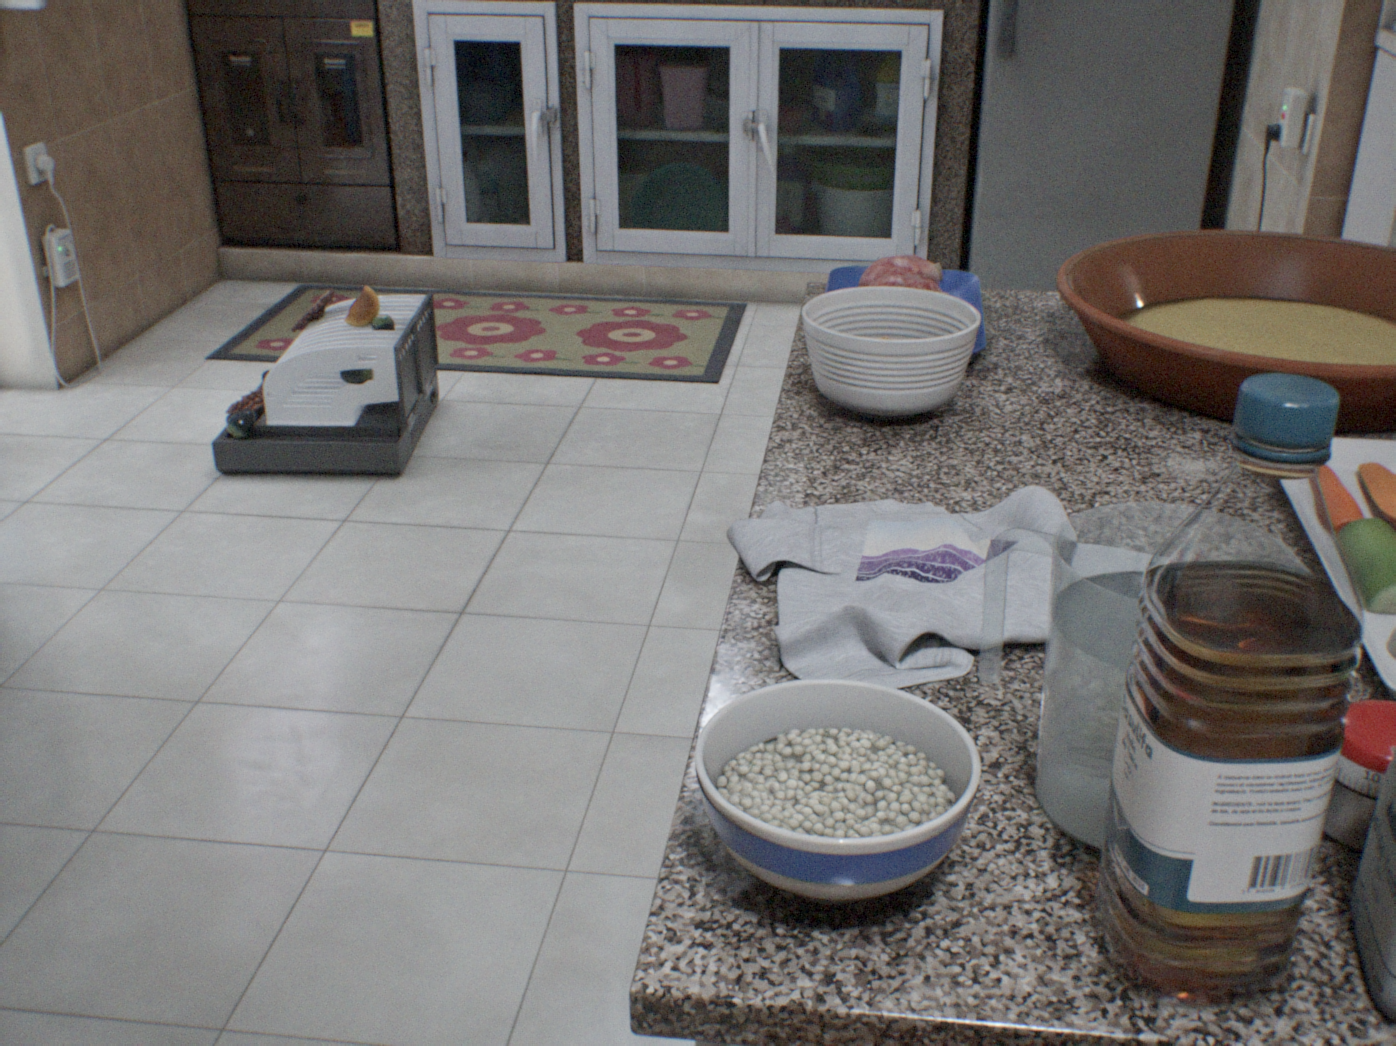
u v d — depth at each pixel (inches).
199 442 128.95
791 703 30.03
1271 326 55.77
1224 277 60.00
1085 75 145.01
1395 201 92.38
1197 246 60.08
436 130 161.58
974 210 155.78
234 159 166.26
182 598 103.92
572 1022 68.15
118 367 145.72
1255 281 59.92
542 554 110.20
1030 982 26.33
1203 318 56.52
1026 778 31.81
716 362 147.39
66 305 140.50
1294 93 119.45
